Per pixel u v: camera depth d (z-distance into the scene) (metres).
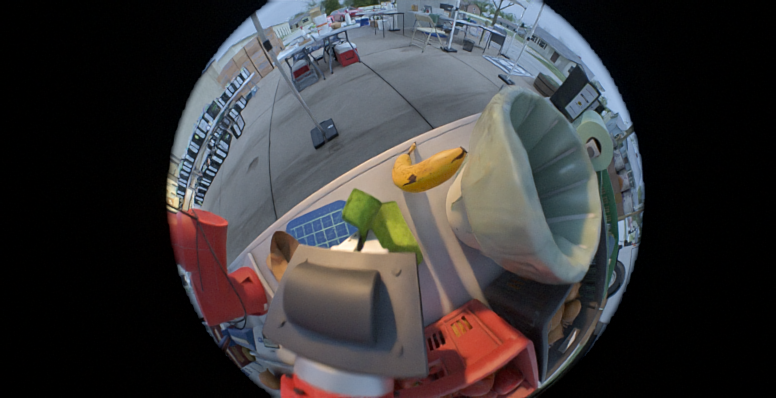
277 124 1.261
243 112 1.531
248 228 0.930
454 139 0.303
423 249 0.246
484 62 1.714
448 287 0.228
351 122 1.205
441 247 0.247
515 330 0.086
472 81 1.443
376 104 1.264
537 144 0.155
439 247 0.247
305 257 0.084
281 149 1.152
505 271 0.218
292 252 0.233
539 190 0.189
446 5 1.284
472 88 1.391
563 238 0.110
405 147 0.295
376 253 0.098
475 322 0.150
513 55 2.317
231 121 1.541
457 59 1.644
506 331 0.093
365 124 1.195
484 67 1.633
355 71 1.479
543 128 0.127
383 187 0.273
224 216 0.936
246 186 1.048
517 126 0.150
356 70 1.486
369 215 0.141
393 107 1.251
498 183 0.088
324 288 0.052
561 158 0.127
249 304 0.127
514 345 0.065
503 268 0.234
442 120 1.214
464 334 0.137
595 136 0.075
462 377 0.059
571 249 0.084
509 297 0.148
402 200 0.267
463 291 0.225
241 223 0.936
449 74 1.460
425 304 0.220
